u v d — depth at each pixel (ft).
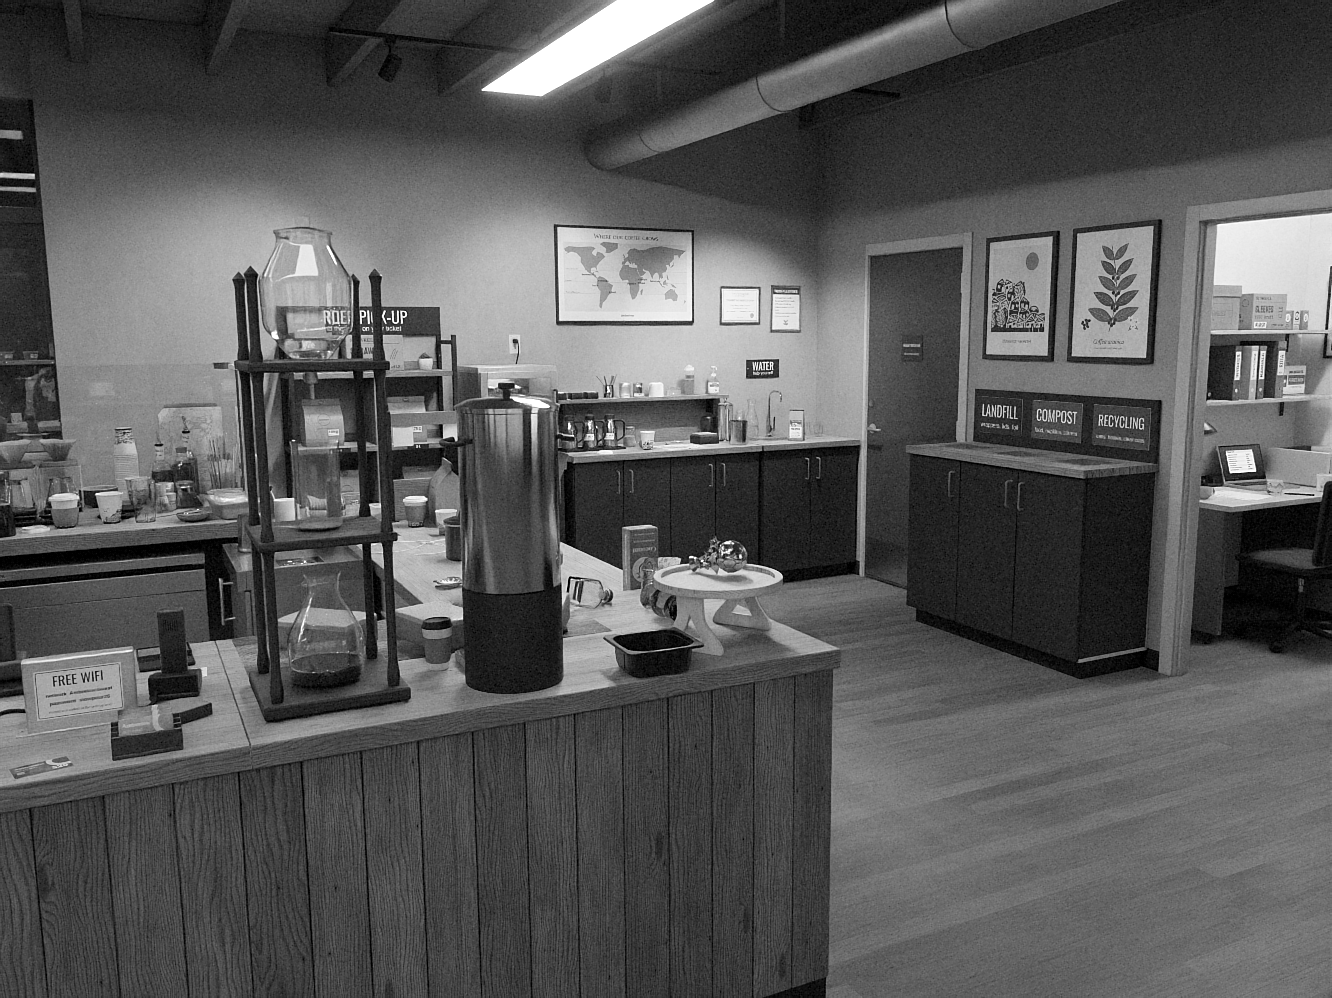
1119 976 9.171
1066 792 12.820
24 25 17.893
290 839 6.518
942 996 8.909
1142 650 17.427
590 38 14.005
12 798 5.760
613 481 21.249
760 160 23.773
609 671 7.620
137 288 18.635
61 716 6.522
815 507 23.502
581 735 7.313
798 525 23.361
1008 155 19.363
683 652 7.528
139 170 18.422
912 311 21.990
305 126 19.513
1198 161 16.034
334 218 19.936
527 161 21.430
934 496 19.406
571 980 7.522
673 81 20.636
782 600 22.019
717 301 23.738
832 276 24.313
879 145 22.526
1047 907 10.272
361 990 6.842
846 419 24.234
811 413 25.226
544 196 21.677
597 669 7.666
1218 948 9.577
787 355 24.727
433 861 6.949
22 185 29.961
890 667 17.607
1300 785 12.980
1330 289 20.983
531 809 7.216
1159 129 16.581
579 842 7.411
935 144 21.024
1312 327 21.425
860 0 15.497
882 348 22.931
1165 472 16.929
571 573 11.471
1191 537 16.787
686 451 21.814
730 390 24.171
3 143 27.669
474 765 6.995
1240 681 16.815
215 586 15.211
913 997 8.898
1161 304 16.774
